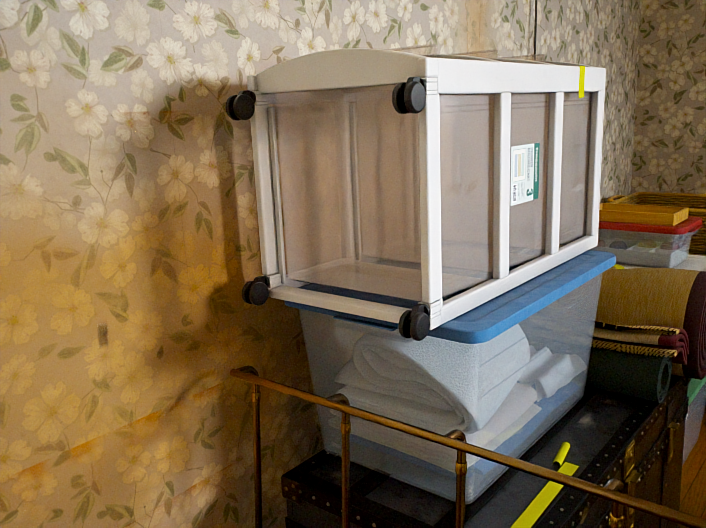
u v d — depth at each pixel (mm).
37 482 921
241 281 1171
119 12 937
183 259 1069
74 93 900
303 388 1334
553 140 1188
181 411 1100
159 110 1004
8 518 896
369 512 1034
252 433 1235
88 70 911
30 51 850
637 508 695
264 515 1286
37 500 924
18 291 871
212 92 1077
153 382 1051
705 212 2228
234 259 1153
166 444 1084
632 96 2731
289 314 1277
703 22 2566
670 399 1431
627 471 1217
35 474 918
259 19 1137
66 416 943
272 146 1086
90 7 904
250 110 1036
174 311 1066
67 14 881
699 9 2565
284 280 1137
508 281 1100
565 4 2113
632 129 2781
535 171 1177
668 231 1927
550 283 1138
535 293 1082
